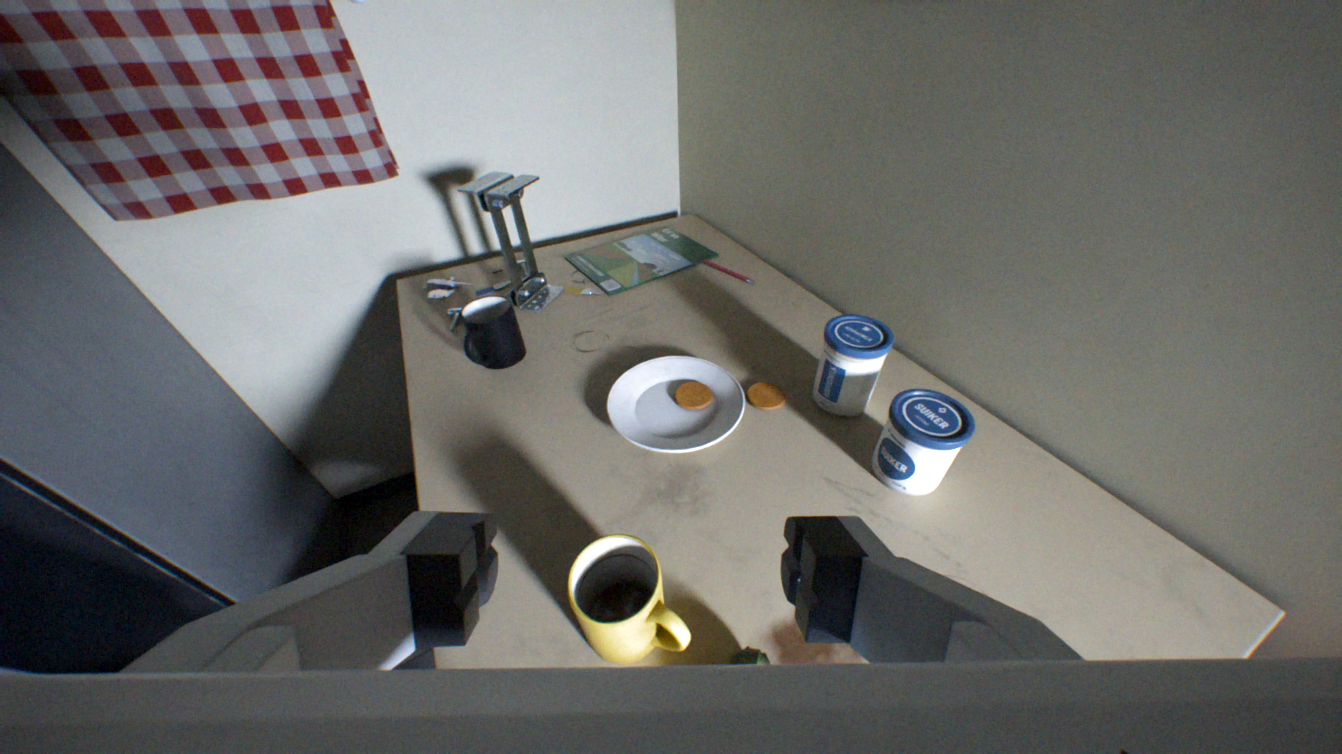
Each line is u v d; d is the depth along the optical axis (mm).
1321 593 419
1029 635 59
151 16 641
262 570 922
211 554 808
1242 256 395
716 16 902
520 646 427
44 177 738
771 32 788
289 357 1065
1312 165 348
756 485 559
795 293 903
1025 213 532
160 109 701
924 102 594
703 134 1081
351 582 65
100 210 788
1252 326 403
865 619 78
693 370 707
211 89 700
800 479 564
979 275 604
